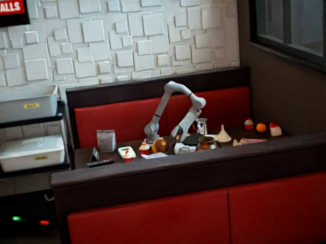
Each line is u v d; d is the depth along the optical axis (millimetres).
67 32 3778
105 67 3889
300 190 2200
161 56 3949
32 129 3928
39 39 3754
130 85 3727
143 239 2118
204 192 2138
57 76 3851
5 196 3965
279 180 2188
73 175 2071
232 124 3931
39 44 3760
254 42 3648
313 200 2226
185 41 3971
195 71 4049
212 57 4051
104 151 3216
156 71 3995
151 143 3228
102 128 3738
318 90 2712
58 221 2053
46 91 3738
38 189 4080
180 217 2124
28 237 3617
